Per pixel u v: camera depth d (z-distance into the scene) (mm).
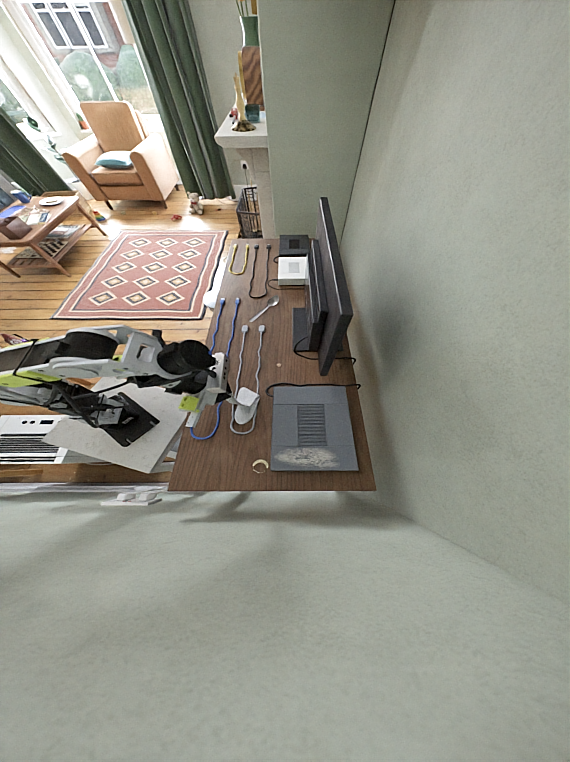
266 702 147
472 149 360
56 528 499
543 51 258
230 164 2662
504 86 305
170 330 1762
